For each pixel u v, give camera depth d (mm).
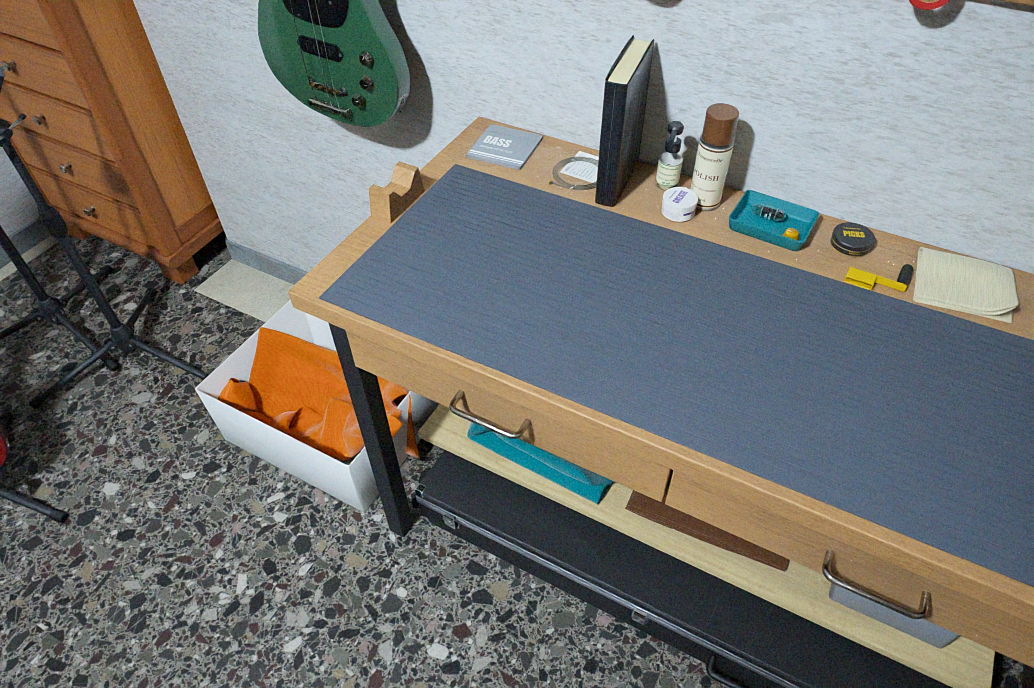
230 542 1624
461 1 1274
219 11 1585
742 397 932
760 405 923
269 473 1743
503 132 1348
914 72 1001
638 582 1418
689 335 1006
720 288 1068
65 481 1735
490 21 1273
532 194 1226
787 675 1300
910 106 1032
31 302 2149
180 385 1930
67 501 1698
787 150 1164
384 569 1577
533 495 1550
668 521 1408
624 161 1173
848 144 1110
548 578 1529
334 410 1748
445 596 1535
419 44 1381
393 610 1516
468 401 1078
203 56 1711
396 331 1022
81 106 1785
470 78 1375
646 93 1195
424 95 1459
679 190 1183
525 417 1031
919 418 907
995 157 1022
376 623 1498
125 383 1936
